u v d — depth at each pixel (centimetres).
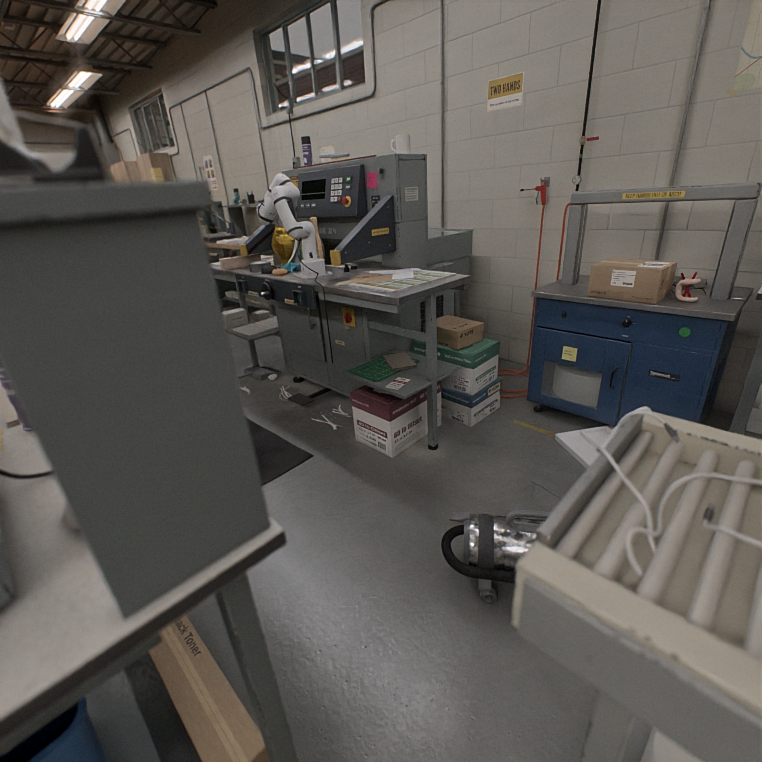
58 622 46.5
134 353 40.1
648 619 44.7
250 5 408.2
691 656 41.0
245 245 272.1
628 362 210.9
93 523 41.3
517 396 278.4
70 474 38.7
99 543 42.1
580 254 233.8
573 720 110.2
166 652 103.2
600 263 208.4
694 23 199.5
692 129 212.6
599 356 217.0
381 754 106.3
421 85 309.5
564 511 57.7
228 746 84.4
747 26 188.0
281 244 263.4
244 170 512.8
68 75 642.7
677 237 232.0
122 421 40.8
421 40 297.8
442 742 107.7
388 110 337.1
